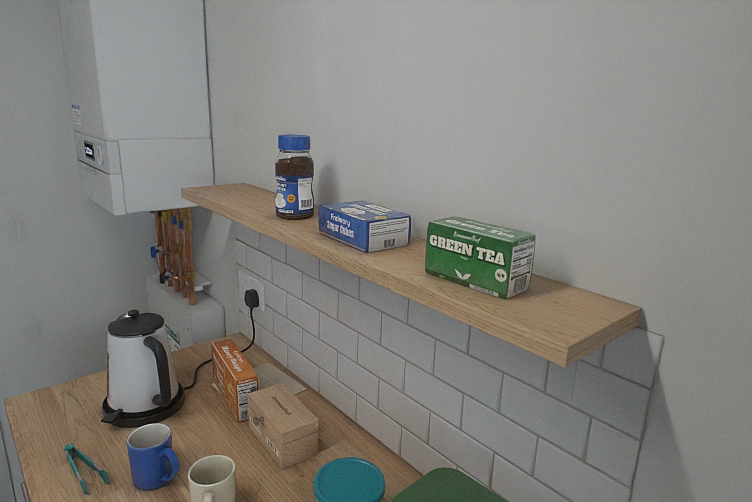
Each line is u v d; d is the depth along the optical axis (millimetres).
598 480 736
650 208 629
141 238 2002
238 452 1089
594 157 672
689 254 604
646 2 596
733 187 560
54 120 1725
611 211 666
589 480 747
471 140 820
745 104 540
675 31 578
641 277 650
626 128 636
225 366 1216
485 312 620
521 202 768
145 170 1458
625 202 651
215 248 1687
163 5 1388
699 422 625
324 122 1115
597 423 723
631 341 667
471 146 822
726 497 615
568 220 714
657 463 673
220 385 1284
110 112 1366
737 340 580
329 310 1208
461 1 793
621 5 617
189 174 1542
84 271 1896
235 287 1615
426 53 863
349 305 1142
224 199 1212
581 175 690
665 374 647
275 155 1297
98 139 1440
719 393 603
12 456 1885
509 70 748
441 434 976
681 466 650
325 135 1120
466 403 913
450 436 958
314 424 1064
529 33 715
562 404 763
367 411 1154
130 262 1996
